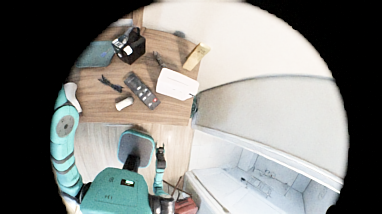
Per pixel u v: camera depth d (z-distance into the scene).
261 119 0.462
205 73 0.568
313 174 0.158
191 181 1.337
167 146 1.223
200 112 1.112
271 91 0.365
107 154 0.718
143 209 0.202
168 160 1.304
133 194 0.229
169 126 1.144
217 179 1.508
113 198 0.151
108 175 0.215
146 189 0.313
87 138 0.476
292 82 0.224
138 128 0.909
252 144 0.520
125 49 0.080
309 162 0.194
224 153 2.087
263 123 0.452
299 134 0.253
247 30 0.099
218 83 0.717
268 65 0.251
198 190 1.154
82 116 0.106
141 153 0.805
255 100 0.481
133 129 0.791
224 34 0.157
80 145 0.403
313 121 0.170
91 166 0.557
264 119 0.443
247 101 0.538
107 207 0.109
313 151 0.178
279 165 2.009
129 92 0.204
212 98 0.892
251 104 0.513
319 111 0.127
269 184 1.789
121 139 0.635
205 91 1.005
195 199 1.241
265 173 2.328
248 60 0.287
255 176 2.228
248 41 0.156
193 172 1.554
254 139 0.515
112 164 0.787
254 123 0.510
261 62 0.257
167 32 0.151
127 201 0.182
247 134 0.563
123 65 0.142
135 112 0.244
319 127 0.141
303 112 0.216
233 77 0.535
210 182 1.359
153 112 0.284
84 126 0.413
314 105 0.146
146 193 0.290
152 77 0.228
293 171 1.541
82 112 0.102
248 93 0.519
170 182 1.463
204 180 1.368
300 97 0.211
